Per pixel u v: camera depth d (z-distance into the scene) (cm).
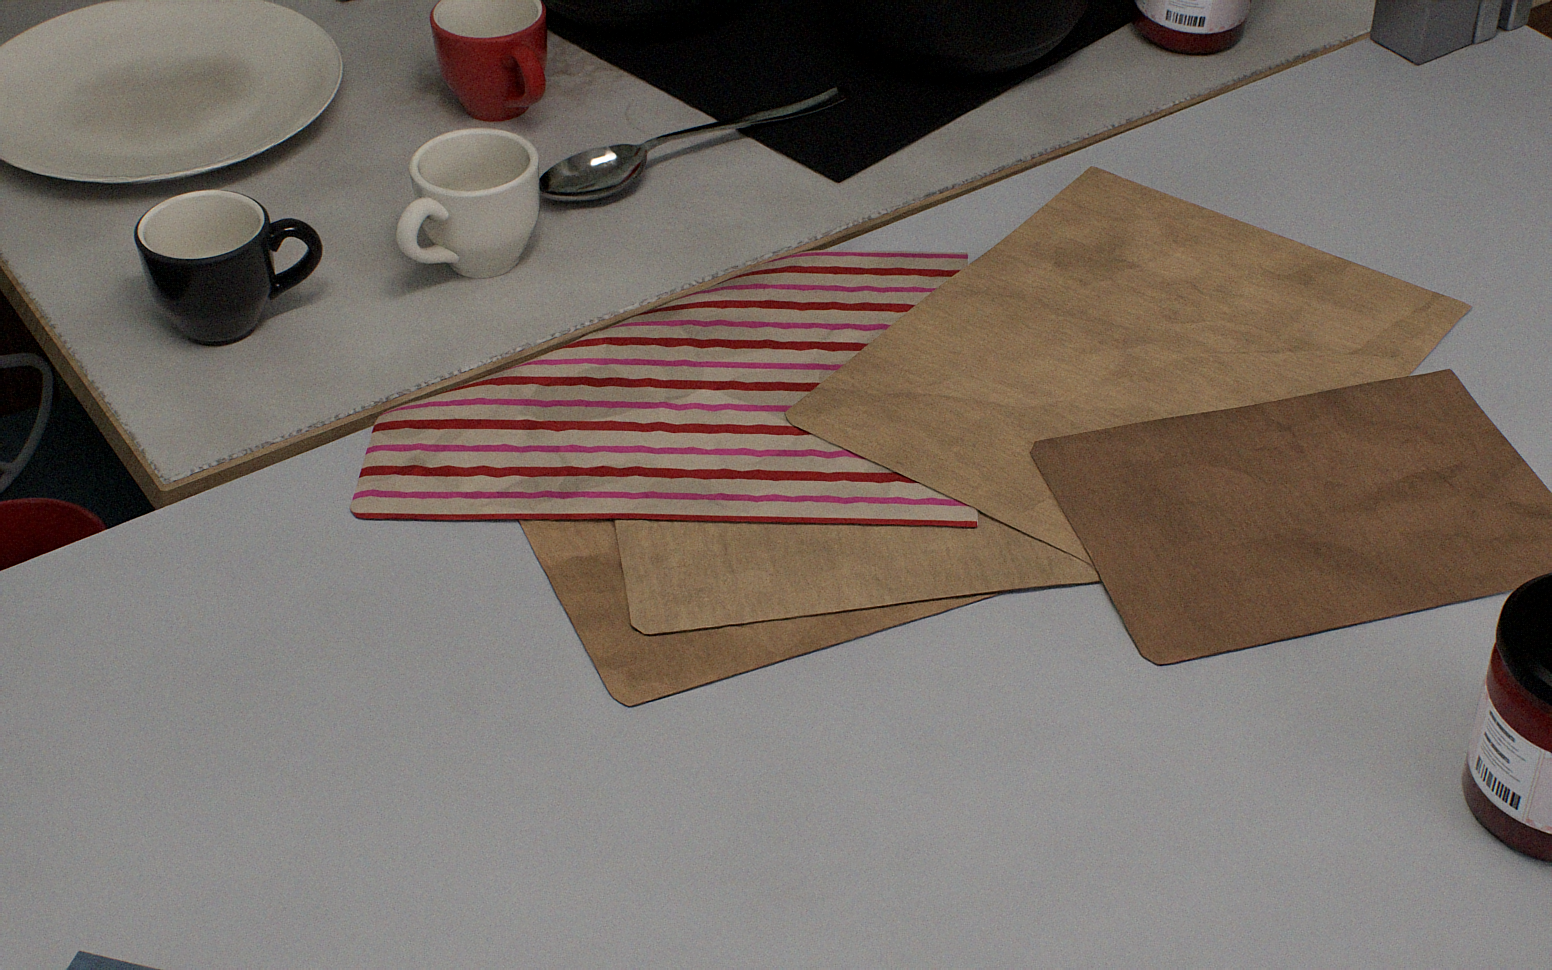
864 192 122.0
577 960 76.6
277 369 110.4
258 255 109.0
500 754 83.7
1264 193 111.8
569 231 119.3
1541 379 100.5
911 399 98.7
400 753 83.7
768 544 92.0
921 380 99.8
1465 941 77.1
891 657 87.4
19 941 77.2
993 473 95.0
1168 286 105.6
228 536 92.8
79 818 81.4
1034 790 82.3
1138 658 87.4
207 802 81.9
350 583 90.7
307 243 110.9
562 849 80.2
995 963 76.4
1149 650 87.3
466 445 96.8
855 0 126.6
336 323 113.2
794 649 87.5
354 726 84.8
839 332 102.6
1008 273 106.2
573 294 115.0
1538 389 99.9
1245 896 78.6
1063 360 101.0
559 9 132.0
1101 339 102.3
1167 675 86.7
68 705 85.6
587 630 88.3
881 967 76.3
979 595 89.8
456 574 91.1
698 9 131.1
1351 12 136.7
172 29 133.4
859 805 81.7
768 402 98.8
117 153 124.0
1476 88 119.3
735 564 91.1
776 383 99.8
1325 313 104.0
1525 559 91.3
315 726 84.8
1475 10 121.2
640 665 86.9
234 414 107.7
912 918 77.9
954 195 122.6
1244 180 112.7
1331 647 87.8
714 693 86.0
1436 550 91.8
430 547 92.3
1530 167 113.5
